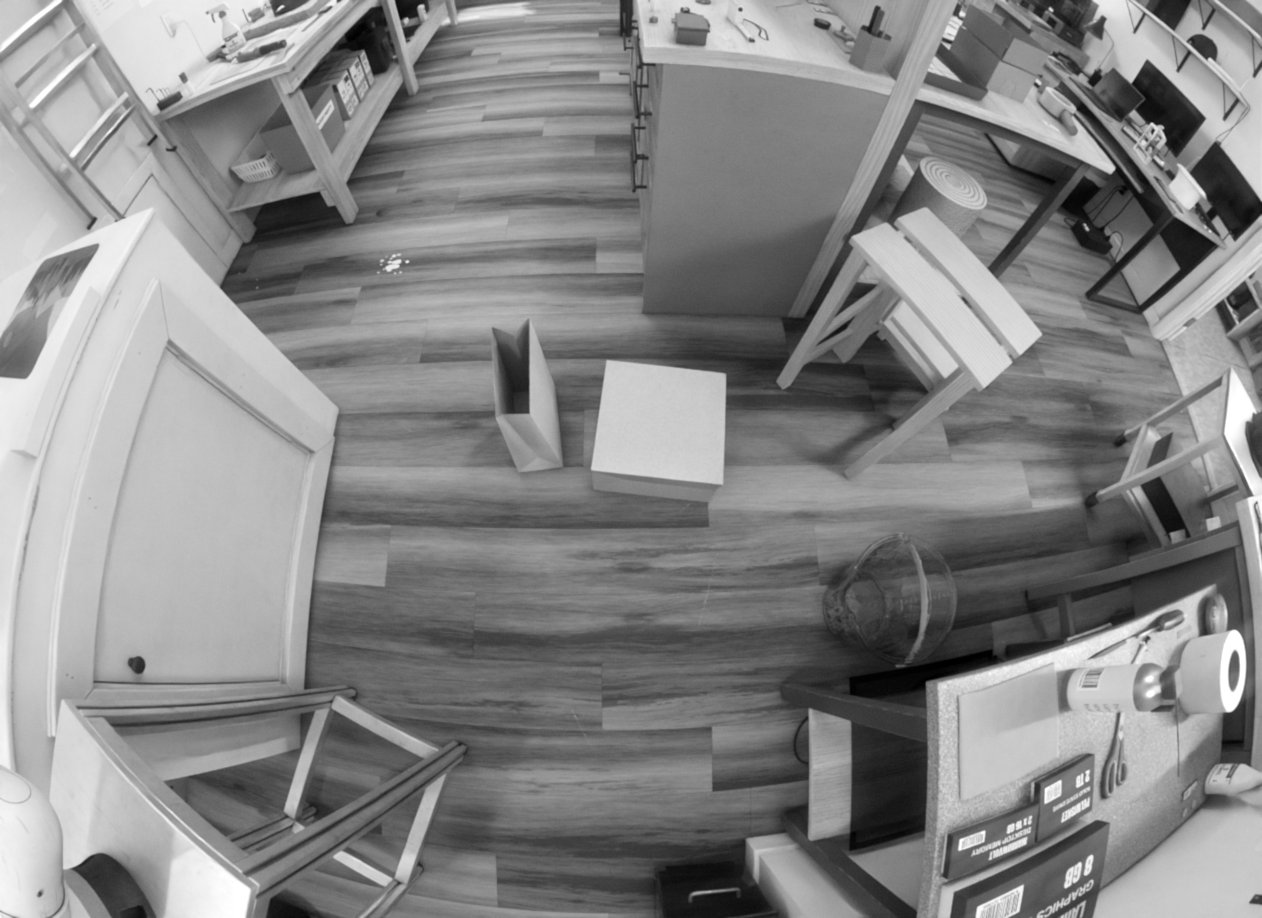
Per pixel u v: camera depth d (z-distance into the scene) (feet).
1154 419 3.918
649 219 4.007
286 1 3.767
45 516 1.423
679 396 4.215
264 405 3.413
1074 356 5.185
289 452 3.889
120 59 2.636
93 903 0.559
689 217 3.915
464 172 6.209
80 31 1.841
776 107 2.848
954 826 1.371
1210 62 2.028
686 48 2.481
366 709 3.369
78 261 1.881
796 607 4.057
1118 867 1.071
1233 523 1.669
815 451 4.618
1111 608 3.844
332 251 5.683
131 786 0.986
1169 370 5.221
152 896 0.803
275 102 5.876
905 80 2.454
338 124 5.482
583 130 6.576
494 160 6.301
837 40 2.662
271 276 5.566
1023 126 2.506
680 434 4.081
